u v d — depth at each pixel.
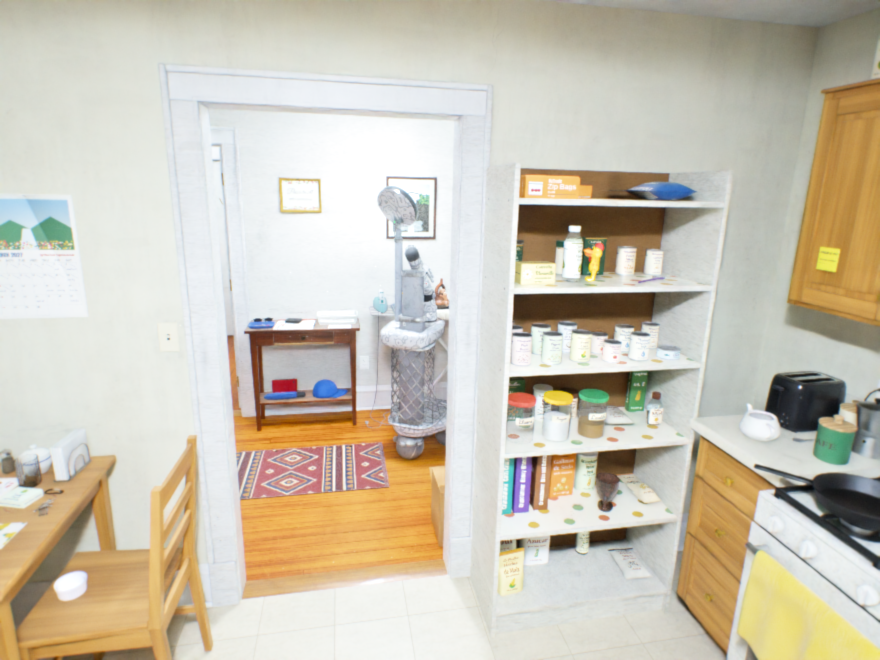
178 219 1.880
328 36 1.858
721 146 2.244
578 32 2.018
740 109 2.220
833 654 1.329
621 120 2.133
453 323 2.232
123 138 1.813
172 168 1.837
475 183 2.063
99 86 1.763
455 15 1.921
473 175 2.054
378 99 1.922
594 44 2.040
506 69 2.000
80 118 1.775
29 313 1.882
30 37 1.695
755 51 2.172
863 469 1.724
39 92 1.735
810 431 1.992
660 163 2.210
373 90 1.912
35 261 1.848
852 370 2.095
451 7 1.912
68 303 1.899
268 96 1.851
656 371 2.320
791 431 1.988
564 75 2.047
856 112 1.730
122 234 1.884
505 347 1.861
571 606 2.223
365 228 4.016
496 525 2.031
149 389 2.032
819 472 1.695
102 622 1.629
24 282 1.856
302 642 2.116
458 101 1.977
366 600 2.339
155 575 1.590
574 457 2.294
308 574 2.485
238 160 3.707
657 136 2.179
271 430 3.943
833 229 1.821
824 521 1.461
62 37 1.711
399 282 3.451
